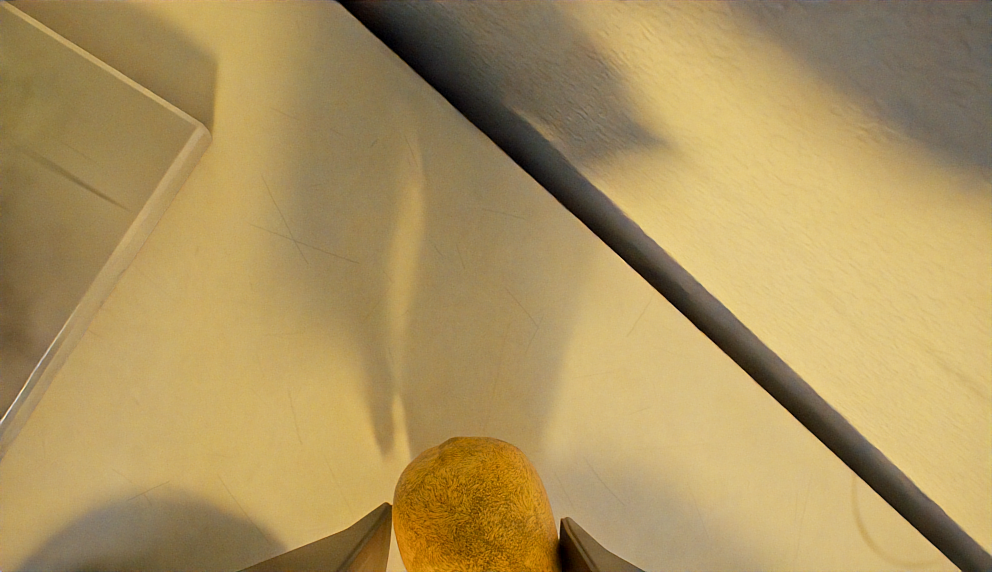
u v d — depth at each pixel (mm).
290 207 196
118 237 174
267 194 195
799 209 152
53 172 172
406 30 228
